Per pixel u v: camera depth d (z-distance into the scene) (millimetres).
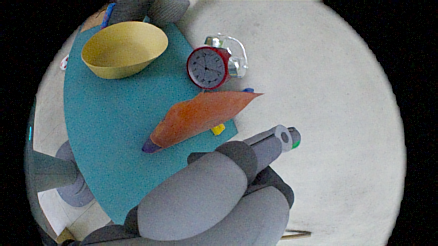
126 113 173
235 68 194
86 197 502
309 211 370
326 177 270
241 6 121
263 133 65
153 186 202
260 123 347
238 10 138
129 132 178
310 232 406
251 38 198
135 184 179
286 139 67
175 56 245
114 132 158
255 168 51
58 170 198
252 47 216
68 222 314
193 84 282
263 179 62
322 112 204
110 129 153
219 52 179
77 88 86
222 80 229
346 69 87
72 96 81
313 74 167
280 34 146
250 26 170
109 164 150
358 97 100
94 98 123
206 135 297
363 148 140
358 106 112
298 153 310
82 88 96
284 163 361
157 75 214
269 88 267
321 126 224
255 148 56
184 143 255
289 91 237
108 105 146
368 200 141
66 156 357
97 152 135
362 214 165
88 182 119
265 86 271
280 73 223
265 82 264
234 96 70
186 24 241
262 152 56
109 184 147
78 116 102
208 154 52
